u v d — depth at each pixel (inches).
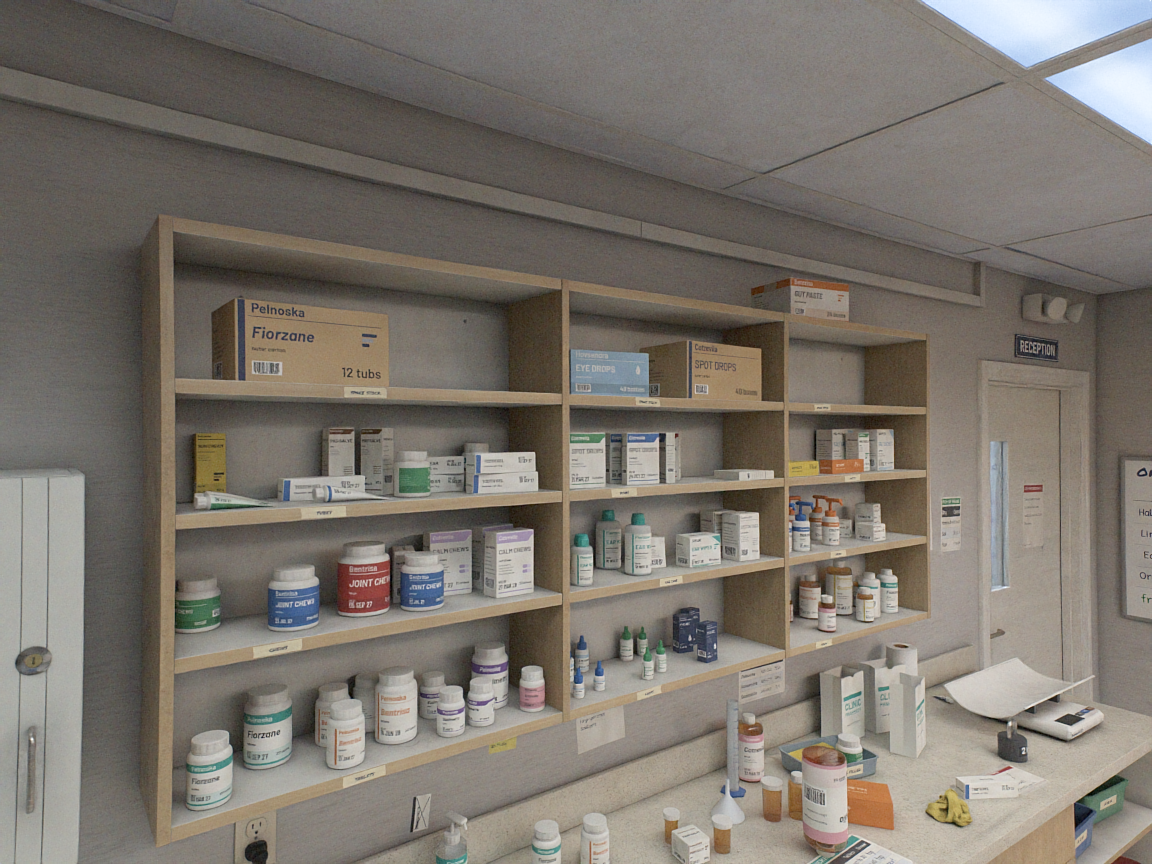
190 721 49.89
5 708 35.85
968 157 72.58
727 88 57.60
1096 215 92.74
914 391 92.20
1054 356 132.57
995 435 126.53
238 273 51.57
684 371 67.53
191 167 50.19
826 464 82.66
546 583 59.90
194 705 50.02
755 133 66.11
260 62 52.85
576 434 60.83
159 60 49.18
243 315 44.68
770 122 63.86
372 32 49.72
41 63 45.56
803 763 64.36
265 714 48.72
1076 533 139.88
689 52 52.23
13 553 35.96
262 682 52.54
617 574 65.92
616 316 71.23
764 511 76.66
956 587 112.55
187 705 49.77
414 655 59.39
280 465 53.20
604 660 71.11
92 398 46.86
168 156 49.40
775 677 87.03
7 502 35.82
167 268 41.67
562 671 58.07
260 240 44.64
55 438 45.77
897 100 60.15
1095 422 143.98
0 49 44.47
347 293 56.11
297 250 45.95
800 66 54.40
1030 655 133.90
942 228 97.18
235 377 44.43
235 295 51.45
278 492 50.79
